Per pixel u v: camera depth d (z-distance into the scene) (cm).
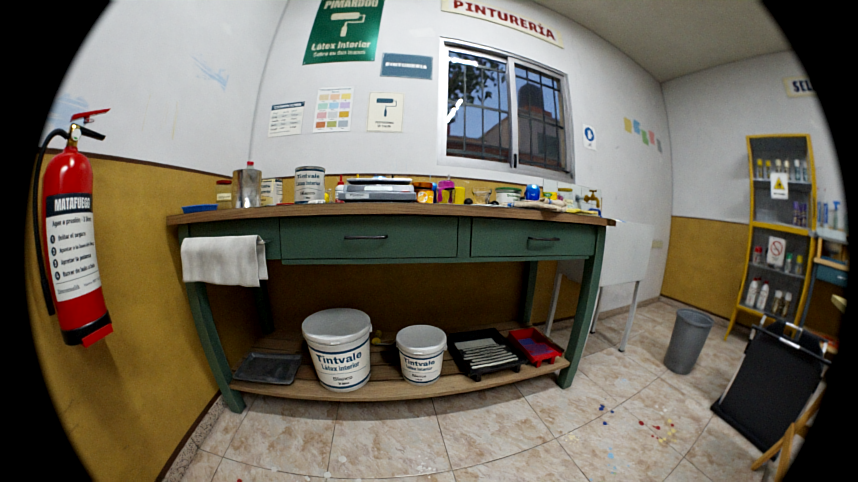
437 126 113.7
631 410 67.7
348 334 70.8
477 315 138.8
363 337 75.4
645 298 183.4
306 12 80.0
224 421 54.4
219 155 69.1
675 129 147.8
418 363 78.4
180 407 36.7
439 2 95.7
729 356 69.0
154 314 36.4
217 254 46.9
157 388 29.7
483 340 116.2
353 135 105.8
